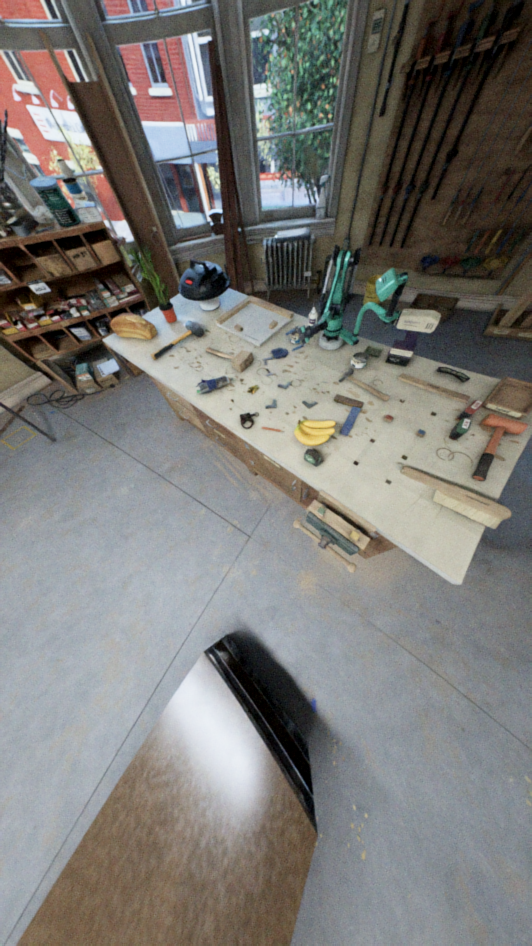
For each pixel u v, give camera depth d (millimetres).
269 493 1913
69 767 1335
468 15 1886
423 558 833
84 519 1963
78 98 2188
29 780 1342
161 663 1458
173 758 974
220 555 1713
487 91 2023
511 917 1093
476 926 1087
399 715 1279
